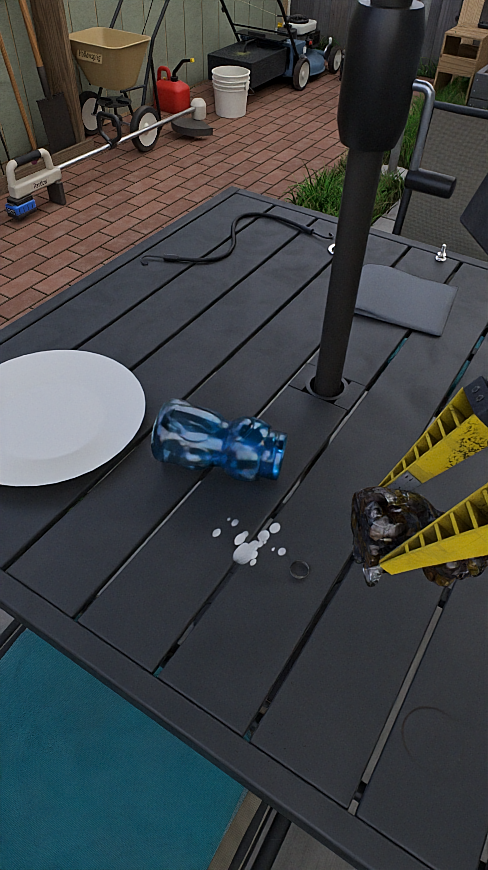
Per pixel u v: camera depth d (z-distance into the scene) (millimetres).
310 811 486
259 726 532
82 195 2906
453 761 516
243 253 1126
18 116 3081
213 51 4181
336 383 838
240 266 1092
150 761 720
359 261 700
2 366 840
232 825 724
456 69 3842
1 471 710
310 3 4678
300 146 3439
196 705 546
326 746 522
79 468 713
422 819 485
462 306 1019
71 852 660
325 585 633
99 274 1057
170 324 958
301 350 920
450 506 713
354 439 787
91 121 3410
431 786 502
